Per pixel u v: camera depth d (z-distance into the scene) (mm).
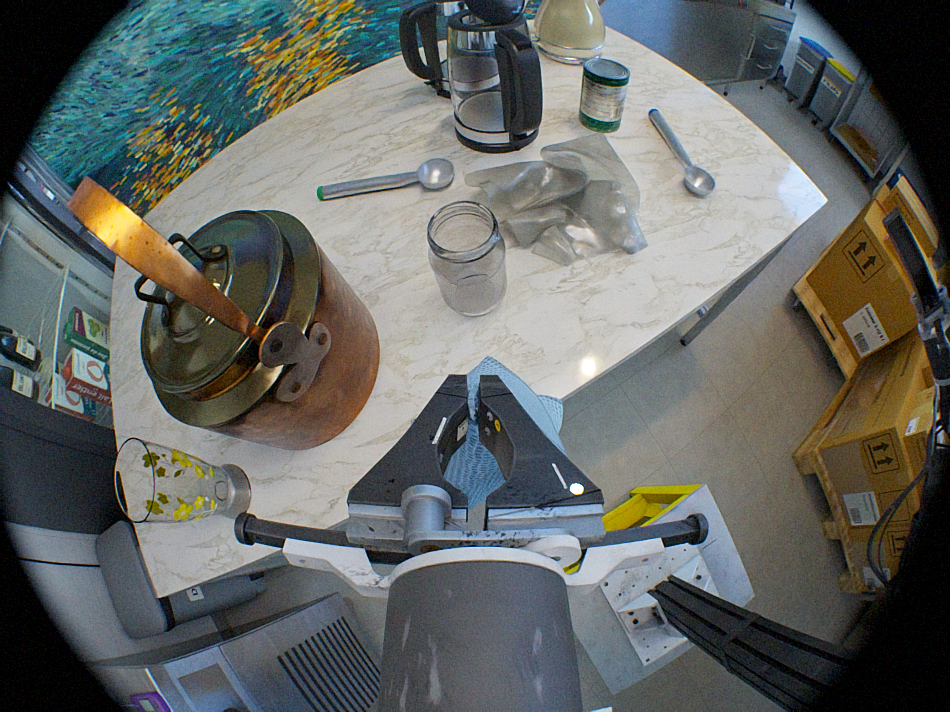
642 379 1169
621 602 562
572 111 528
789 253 1248
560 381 390
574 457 1120
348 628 807
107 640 431
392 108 578
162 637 663
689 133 495
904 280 549
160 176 570
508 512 121
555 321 411
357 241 479
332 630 742
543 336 408
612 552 113
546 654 70
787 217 425
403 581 93
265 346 223
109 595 567
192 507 280
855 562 664
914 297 140
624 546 114
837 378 1043
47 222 407
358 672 688
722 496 1005
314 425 340
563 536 99
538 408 310
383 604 1026
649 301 407
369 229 483
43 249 443
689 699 748
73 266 563
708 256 417
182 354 235
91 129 342
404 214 484
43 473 349
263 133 621
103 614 489
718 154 476
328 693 540
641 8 879
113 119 371
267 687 418
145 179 545
